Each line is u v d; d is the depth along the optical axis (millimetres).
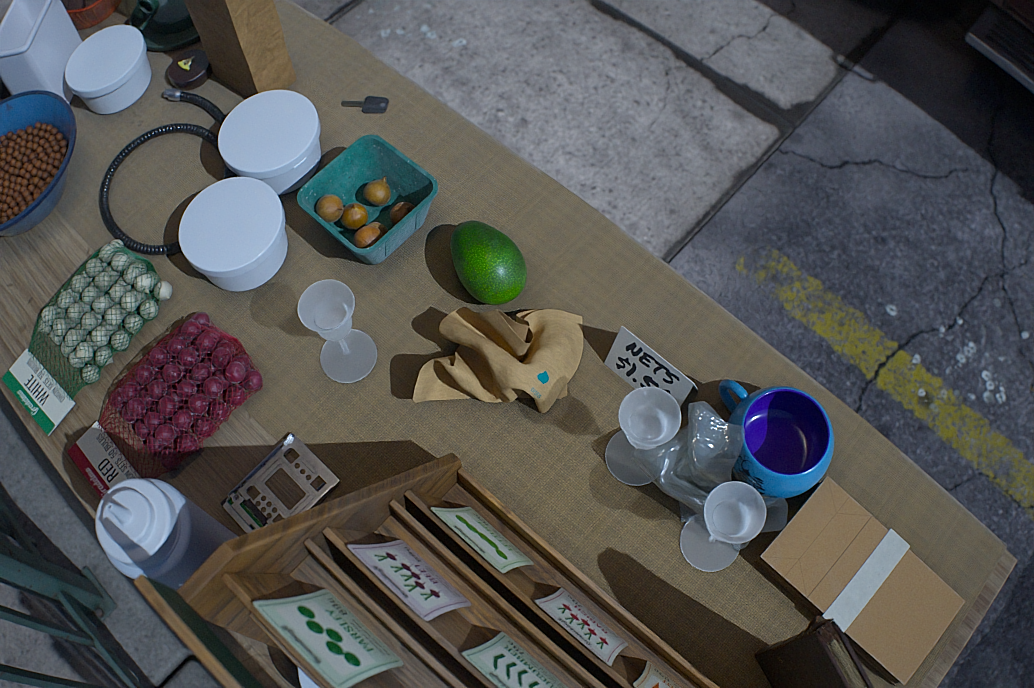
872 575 817
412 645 620
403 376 934
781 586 844
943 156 1958
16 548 1201
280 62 1047
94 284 956
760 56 2070
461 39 2093
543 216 1006
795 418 900
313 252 993
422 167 1034
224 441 909
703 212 1893
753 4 2143
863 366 1752
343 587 665
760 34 2100
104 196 1020
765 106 2014
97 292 941
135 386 884
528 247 990
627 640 811
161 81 1104
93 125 1081
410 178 975
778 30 2107
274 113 986
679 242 1864
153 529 635
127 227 1014
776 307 1805
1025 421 1697
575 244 991
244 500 880
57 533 1503
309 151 978
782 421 903
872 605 806
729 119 1991
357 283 977
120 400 885
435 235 998
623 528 870
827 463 837
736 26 2110
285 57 1047
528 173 1028
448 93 2026
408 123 1060
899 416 1709
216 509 881
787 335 1780
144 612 1451
